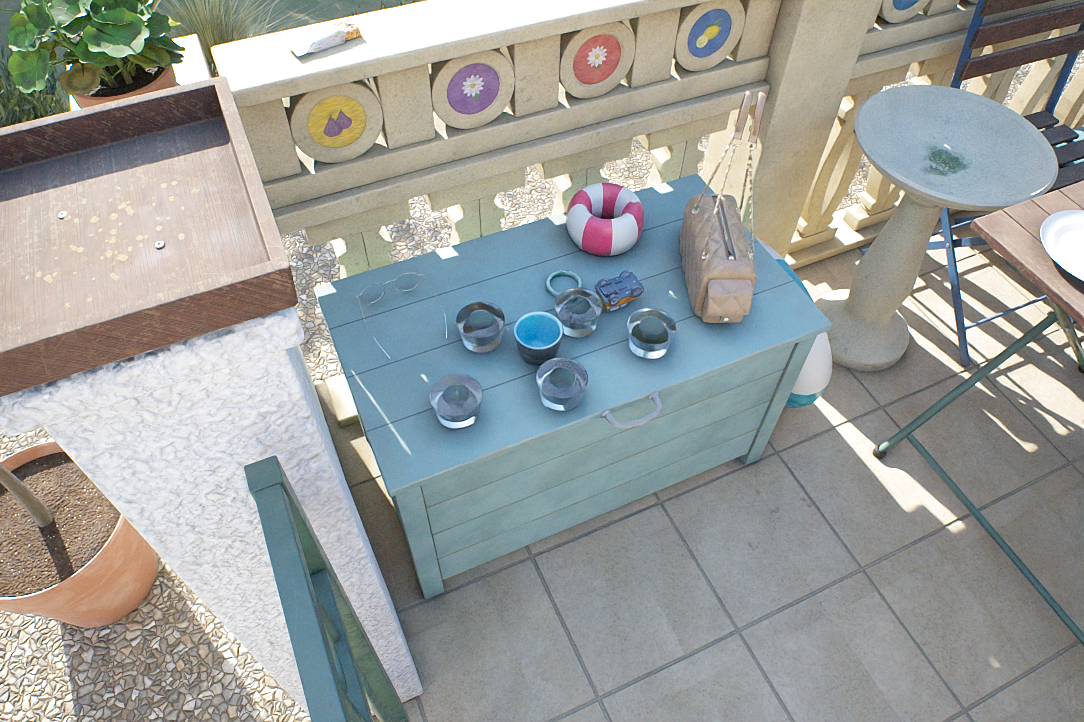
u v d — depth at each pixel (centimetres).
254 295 55.9
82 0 89.3
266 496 66.9
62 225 62.4
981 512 180.9
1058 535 177.3
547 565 172.1
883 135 172.2
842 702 154.1
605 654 160.0
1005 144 170.0
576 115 154.3
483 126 148.1
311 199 142.7
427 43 127.1
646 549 174.7
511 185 163.4
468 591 168.1
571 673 157.5
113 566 144.6
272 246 56.4
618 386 137.7
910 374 206.6
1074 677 157.0
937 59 191.9
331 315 147.5
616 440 149.5
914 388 203.7
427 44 126.9
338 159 139.9
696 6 148.4
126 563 151.4
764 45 163.1
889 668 158.3
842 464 189.0
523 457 138.7
